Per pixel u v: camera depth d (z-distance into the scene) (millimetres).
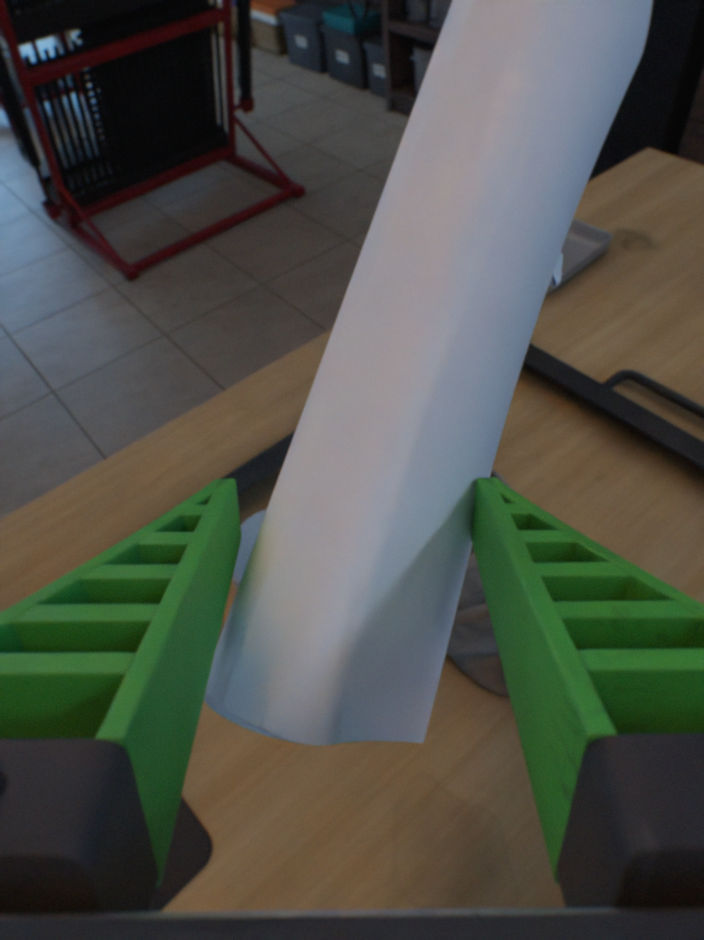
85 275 2455
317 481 117
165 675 81
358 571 111
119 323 2238
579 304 700
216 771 418
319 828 392
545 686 82
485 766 407
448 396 118
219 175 2910
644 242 767
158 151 2678
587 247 764
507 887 365
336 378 122
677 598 90
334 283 2293
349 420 118
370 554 112
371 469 114
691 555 492
